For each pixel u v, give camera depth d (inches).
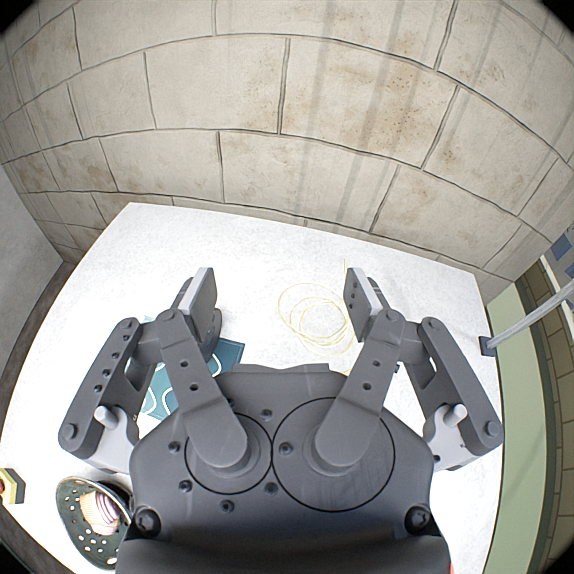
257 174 26.68
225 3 10.01
